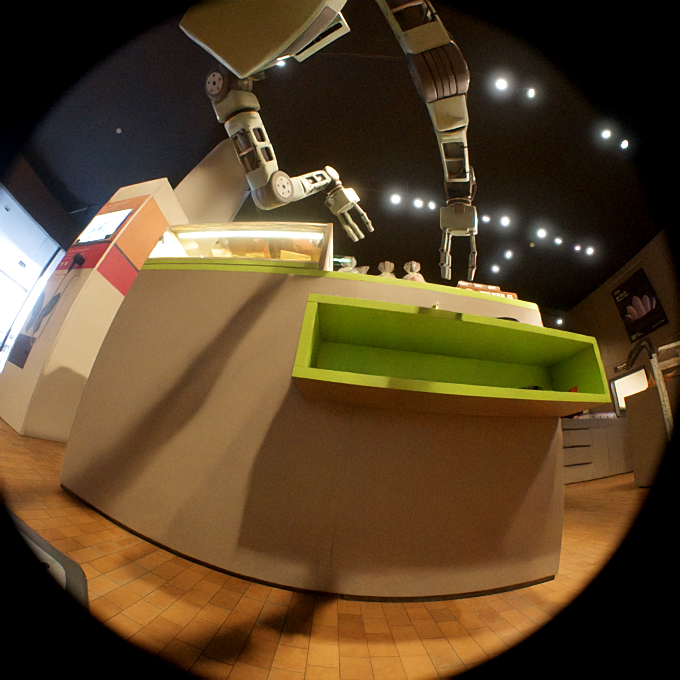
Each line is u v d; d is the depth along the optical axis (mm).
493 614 297
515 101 1968
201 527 494
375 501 525
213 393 657
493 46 1453
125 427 607
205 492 537
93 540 354
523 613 268
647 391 1145
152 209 1523
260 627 281
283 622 308
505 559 417
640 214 2337
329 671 192
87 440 581
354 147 3266
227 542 480
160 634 191
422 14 191
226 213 3013
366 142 3156
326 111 2779
